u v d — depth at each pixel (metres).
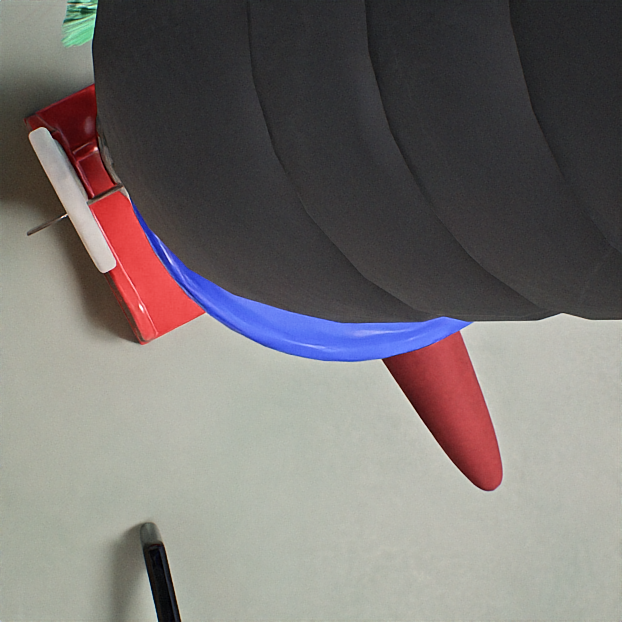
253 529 0.283
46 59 0.265
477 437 0.130
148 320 0.258
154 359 0.275
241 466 0.281
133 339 0.274
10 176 0.267
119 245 0.270
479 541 0.291
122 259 0.270
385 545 0.288
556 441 0.292
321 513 0.285
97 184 0.268
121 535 0.278
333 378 0.282
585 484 0.294
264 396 0.280
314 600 0.287
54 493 0.275
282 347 0.114
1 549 0.274
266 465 0.282
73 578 0.278
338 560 0.287
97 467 0.276
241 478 0.281
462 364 0.130
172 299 0.273
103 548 0.278
